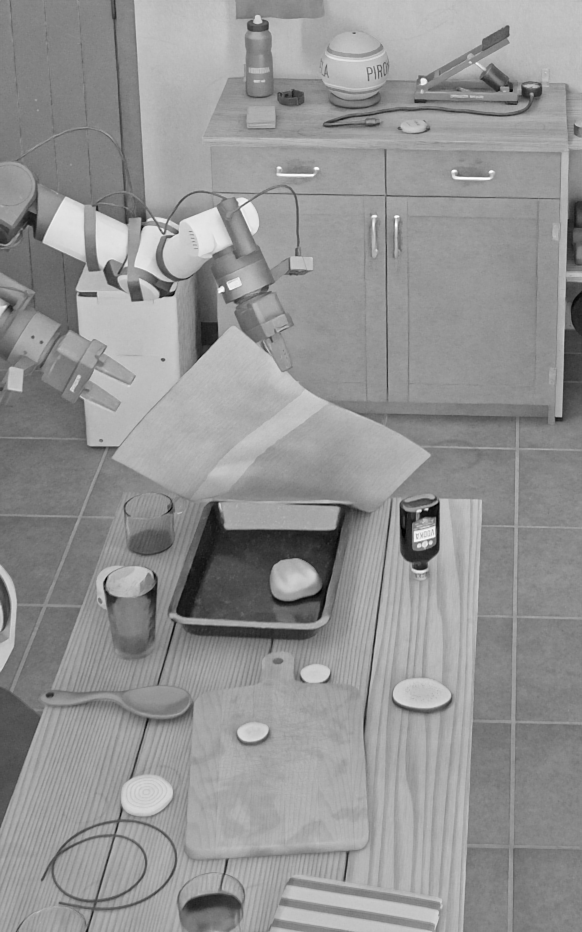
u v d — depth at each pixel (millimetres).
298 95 5092
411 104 5059
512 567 4518
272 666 2801
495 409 5165
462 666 2833
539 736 3959
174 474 3202
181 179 5354
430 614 2951
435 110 5019
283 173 4878
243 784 2567
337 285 4991
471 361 5057
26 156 5346
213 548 3101
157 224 3278
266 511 3158
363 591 3005
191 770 2592
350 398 5098
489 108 5036
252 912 2378
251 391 3113
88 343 2906
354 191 4890
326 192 4893
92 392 2934
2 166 3290
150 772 2613
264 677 2778
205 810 2520
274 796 2546
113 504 4755
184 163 5337
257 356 3098
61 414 5163
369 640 2889
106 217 3339
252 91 5091
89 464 4928
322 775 2585
